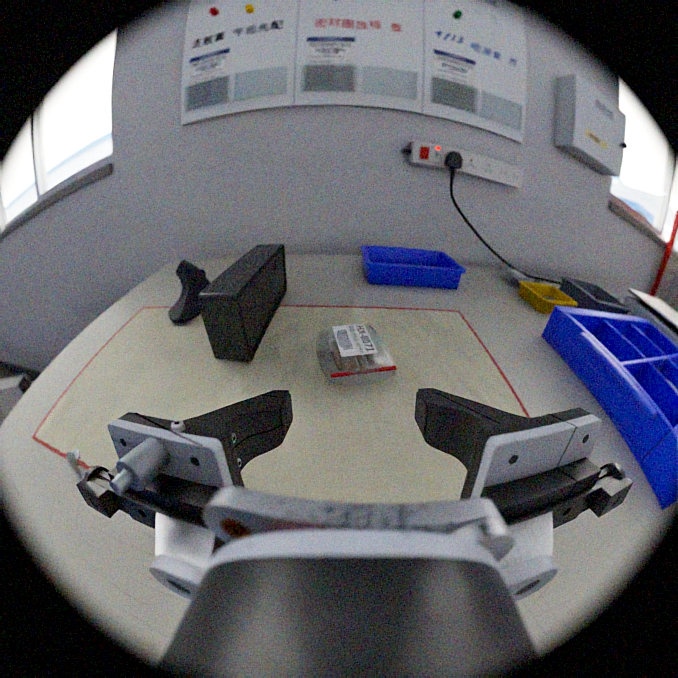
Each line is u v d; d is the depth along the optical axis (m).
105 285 0.612
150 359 0.238
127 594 0.060
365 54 0.305
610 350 0.253
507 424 0.055
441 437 0.098
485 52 0.262
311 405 0.204
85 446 0.135
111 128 0.332
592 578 0.058
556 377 0.232
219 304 0.202
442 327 0.311
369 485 0.148
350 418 0.195
